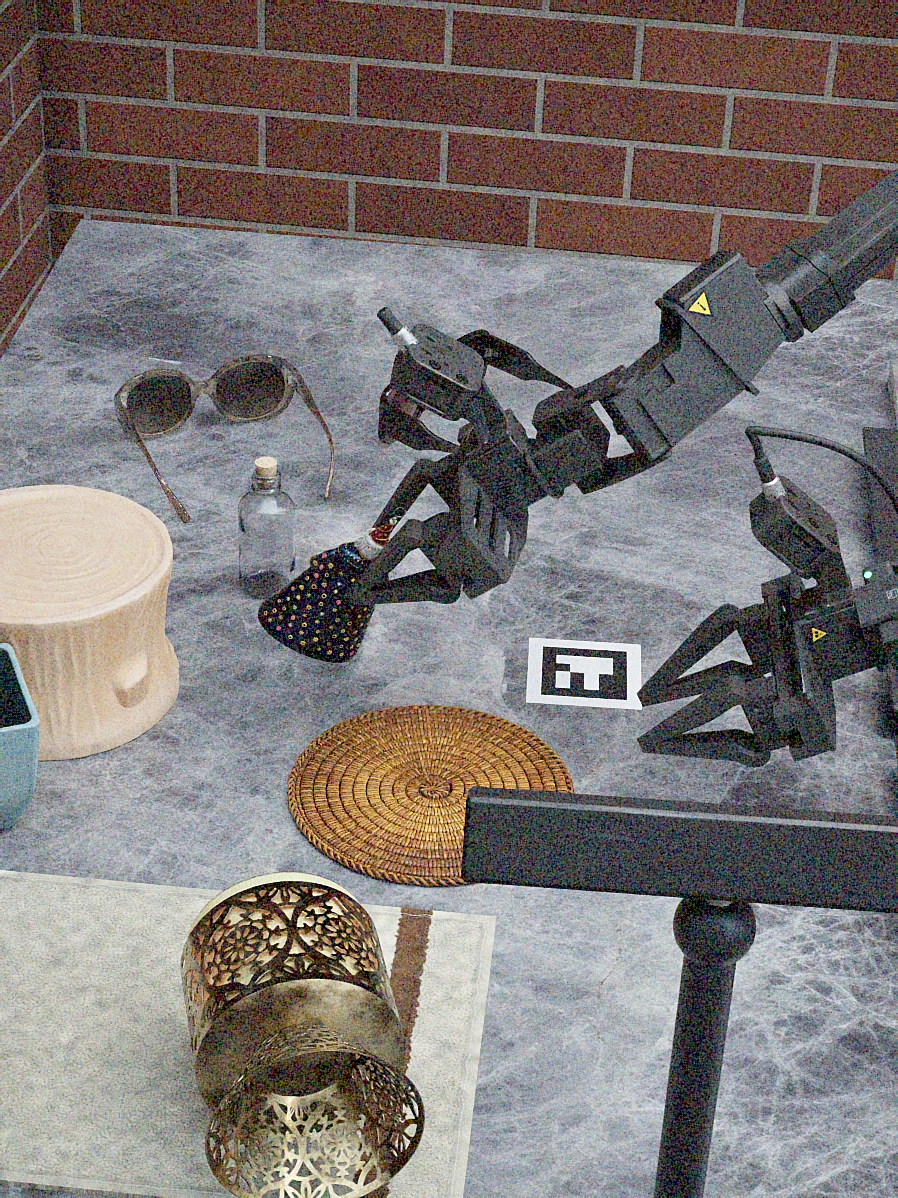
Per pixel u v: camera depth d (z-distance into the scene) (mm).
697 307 1319
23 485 1728
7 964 1285
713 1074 798
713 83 2711
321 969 1143
